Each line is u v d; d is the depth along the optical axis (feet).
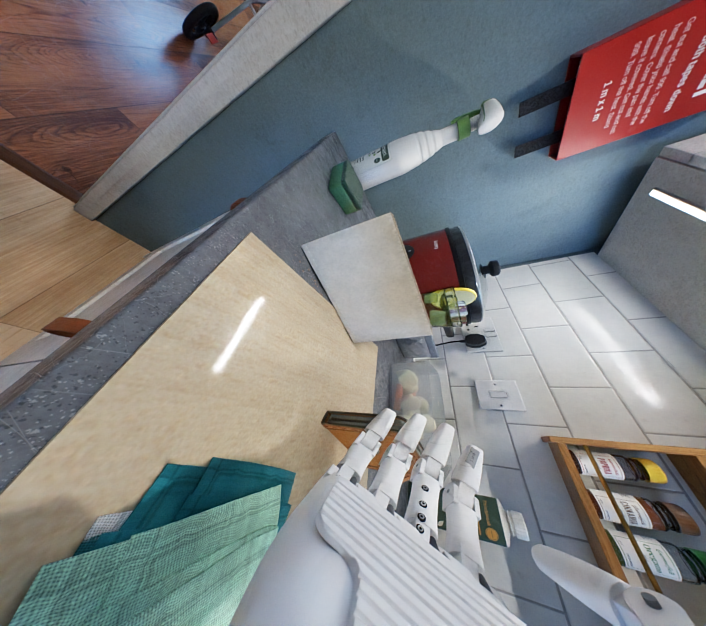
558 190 1.728
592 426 1.336
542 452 1.350
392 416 0.480
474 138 1.483
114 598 0.248
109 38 2.977
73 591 0.234
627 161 1.516
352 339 0.980
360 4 1.059
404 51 1.176
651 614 0.191
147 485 0.312
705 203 1.181
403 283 0.759
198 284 0.445
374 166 1.319
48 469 0.245
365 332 0.931
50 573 0.229
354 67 1.245
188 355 0.393
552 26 1.063
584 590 0.231
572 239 2.112
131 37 3.234
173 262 0.449
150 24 3.535
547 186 1.709
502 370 1.753
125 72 3.065
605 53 1.047
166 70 3.615
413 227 2.163
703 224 1.211
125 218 2.417
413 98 1.336
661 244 1.464
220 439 0.412
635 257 1.683
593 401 1.409
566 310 1.860
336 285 0.843
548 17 1.042
